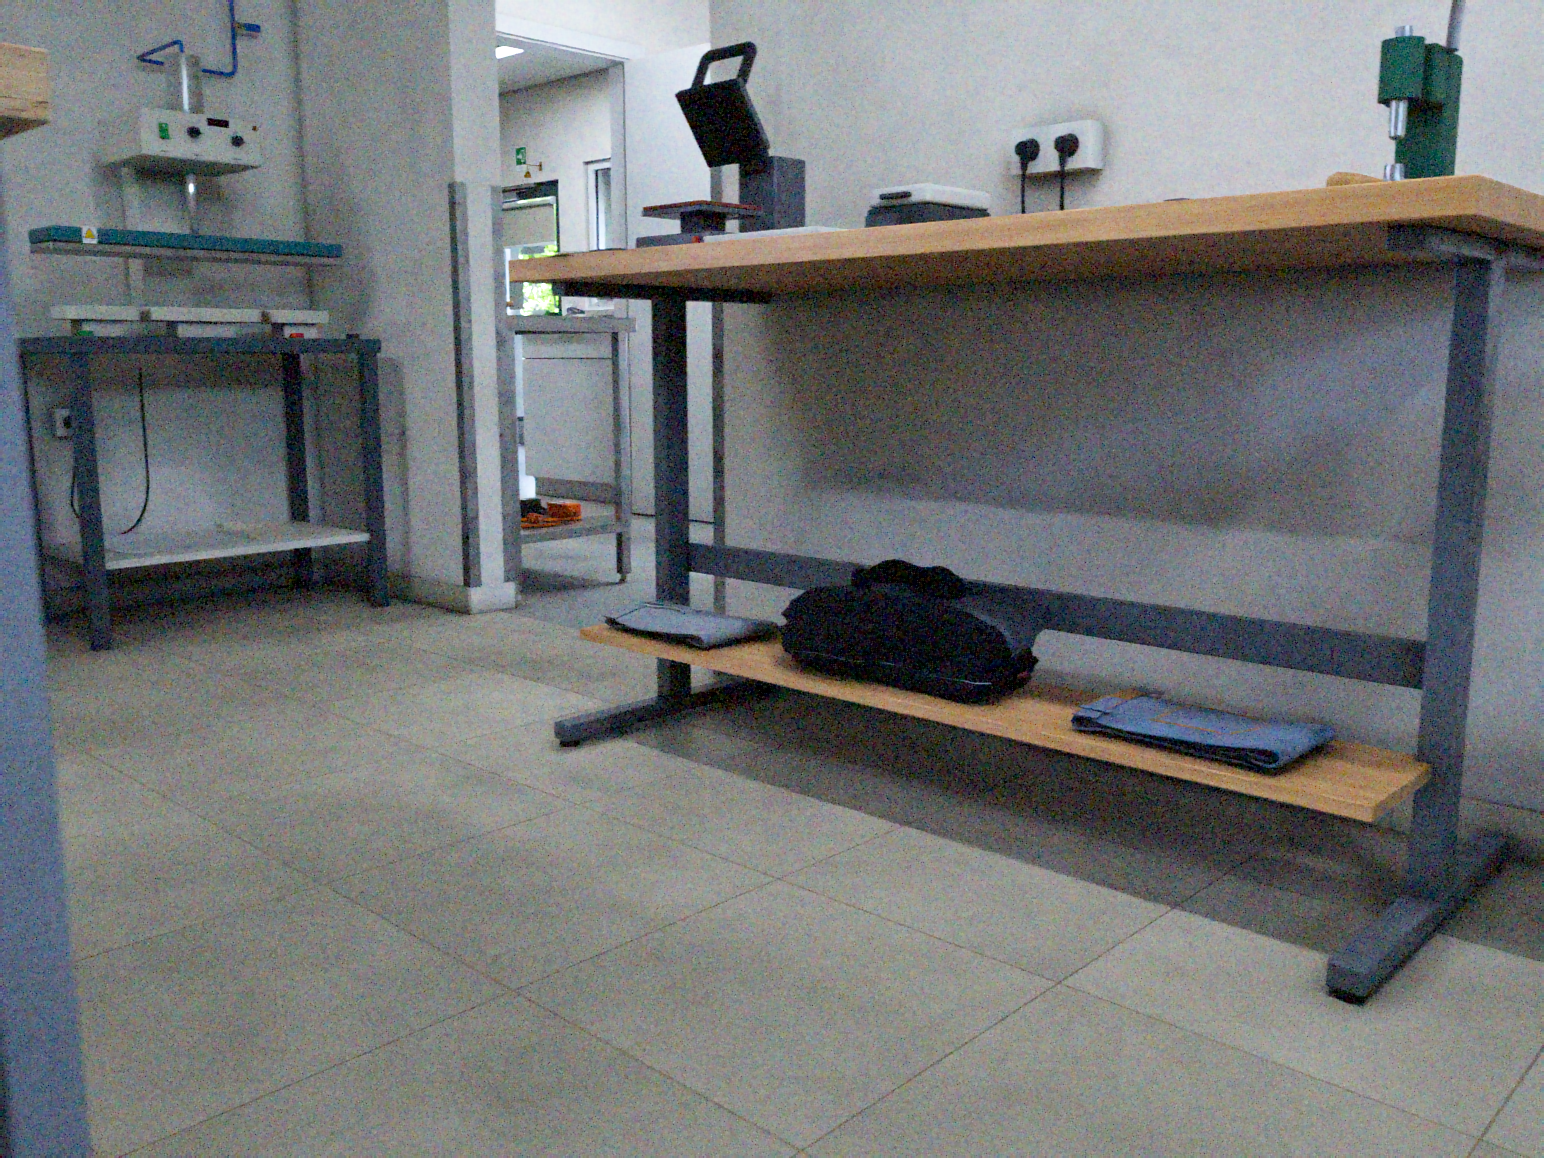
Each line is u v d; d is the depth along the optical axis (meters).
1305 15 1.973
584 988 1.515
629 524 4.220
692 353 5.706
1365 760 1.646
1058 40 2.259
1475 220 1.313
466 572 3.724
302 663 3.132
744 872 1.855
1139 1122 1.248
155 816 2.088
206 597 4.000
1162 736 1.676
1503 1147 1.207
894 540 2.637
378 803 2.146
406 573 3.954
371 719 2.645
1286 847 1.945
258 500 4.115
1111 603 1.968
